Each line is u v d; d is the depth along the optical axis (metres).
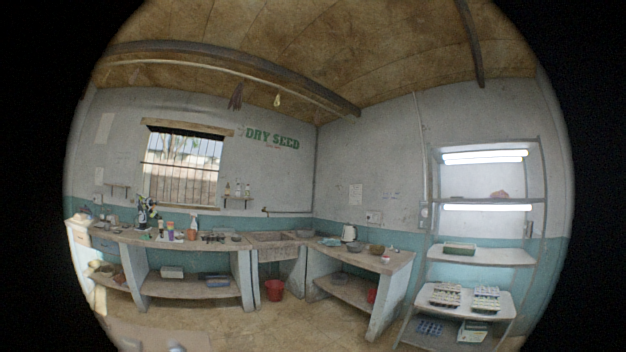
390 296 1.056
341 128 2.327
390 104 1.689
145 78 0.754
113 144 0.689
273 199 2.245
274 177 2.258
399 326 1.155
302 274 1.846
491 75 0.595
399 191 1.586
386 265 1.092
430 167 0.932
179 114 1.345
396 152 1.636
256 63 1.105
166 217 1.295
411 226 1.438
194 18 0.419
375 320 1.031
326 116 2.378
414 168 1.464
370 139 1.918
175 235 1.154
